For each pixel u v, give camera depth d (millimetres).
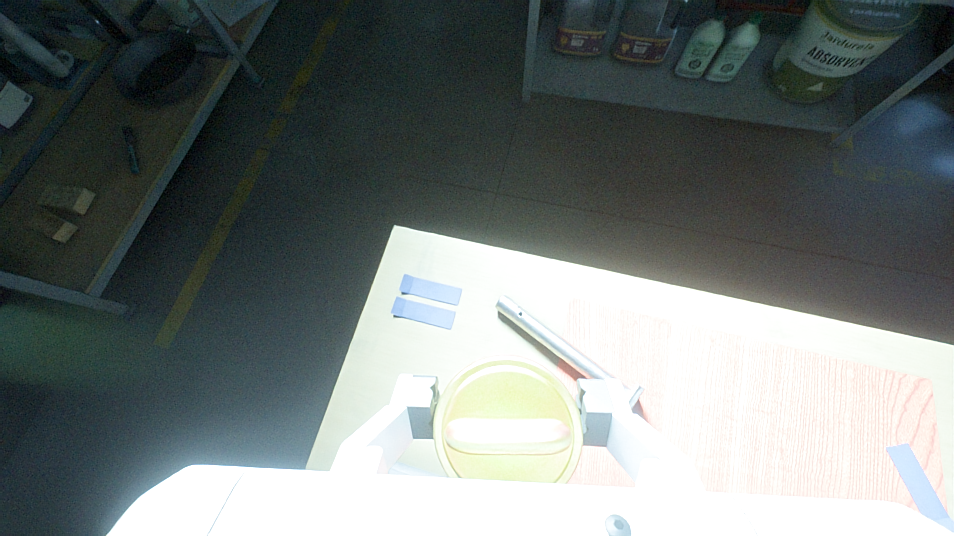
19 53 991
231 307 1447
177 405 1335
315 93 1793
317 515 95
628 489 97
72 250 1376
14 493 1281
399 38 1870
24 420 1334
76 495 1260
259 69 1883
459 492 98
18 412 1312
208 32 1727
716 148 1497
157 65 1674
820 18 1206
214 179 1669
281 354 1365
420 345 449
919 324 1210
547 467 130
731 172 1455
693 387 405
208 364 1377
